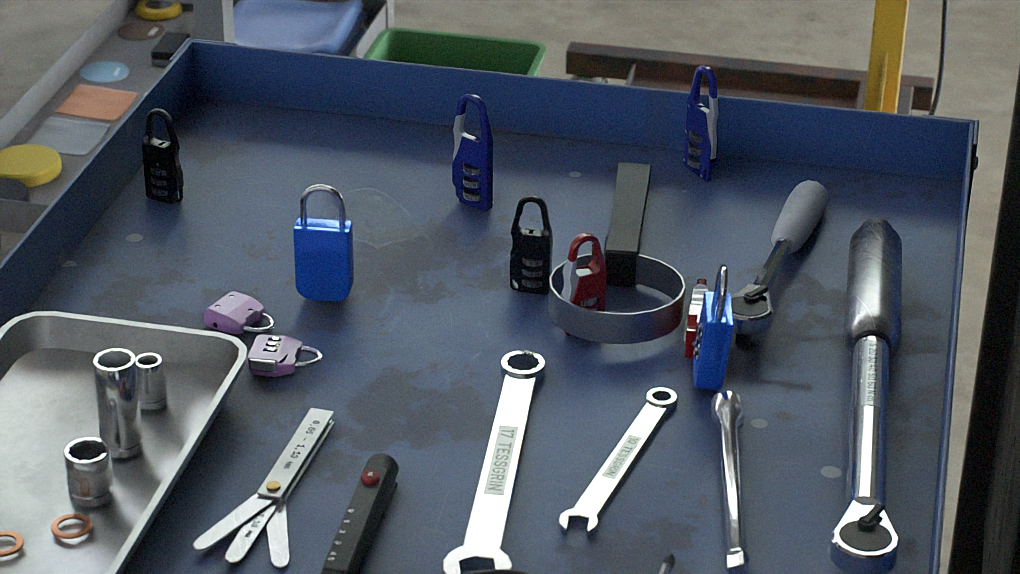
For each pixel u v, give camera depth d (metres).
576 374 1.278
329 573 1.085
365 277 1.372
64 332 1.272
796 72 3.318
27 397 1.237
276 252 1.398
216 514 1.155
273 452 1.205
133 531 1.092
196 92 1.590
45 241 1.348
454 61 3.355
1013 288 2.158
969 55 3.712
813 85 3.316
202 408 1.229
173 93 1.544
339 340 1.307
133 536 1.088
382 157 1.515
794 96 3.310
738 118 1.507
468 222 1.436
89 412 1.224
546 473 1.191
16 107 3.166
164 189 1.448
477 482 1.183
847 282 1.338
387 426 1.229
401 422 1.232
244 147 1.526
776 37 3.767
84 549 1.116
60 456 1.187
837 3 3.899
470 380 1.271
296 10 3.495
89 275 1.370
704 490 1.180
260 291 1.356
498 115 1.546
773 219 1.445
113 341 1.267
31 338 1.270
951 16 3.855
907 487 1.184
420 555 1.127
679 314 1.312
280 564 1.115
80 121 3.215
